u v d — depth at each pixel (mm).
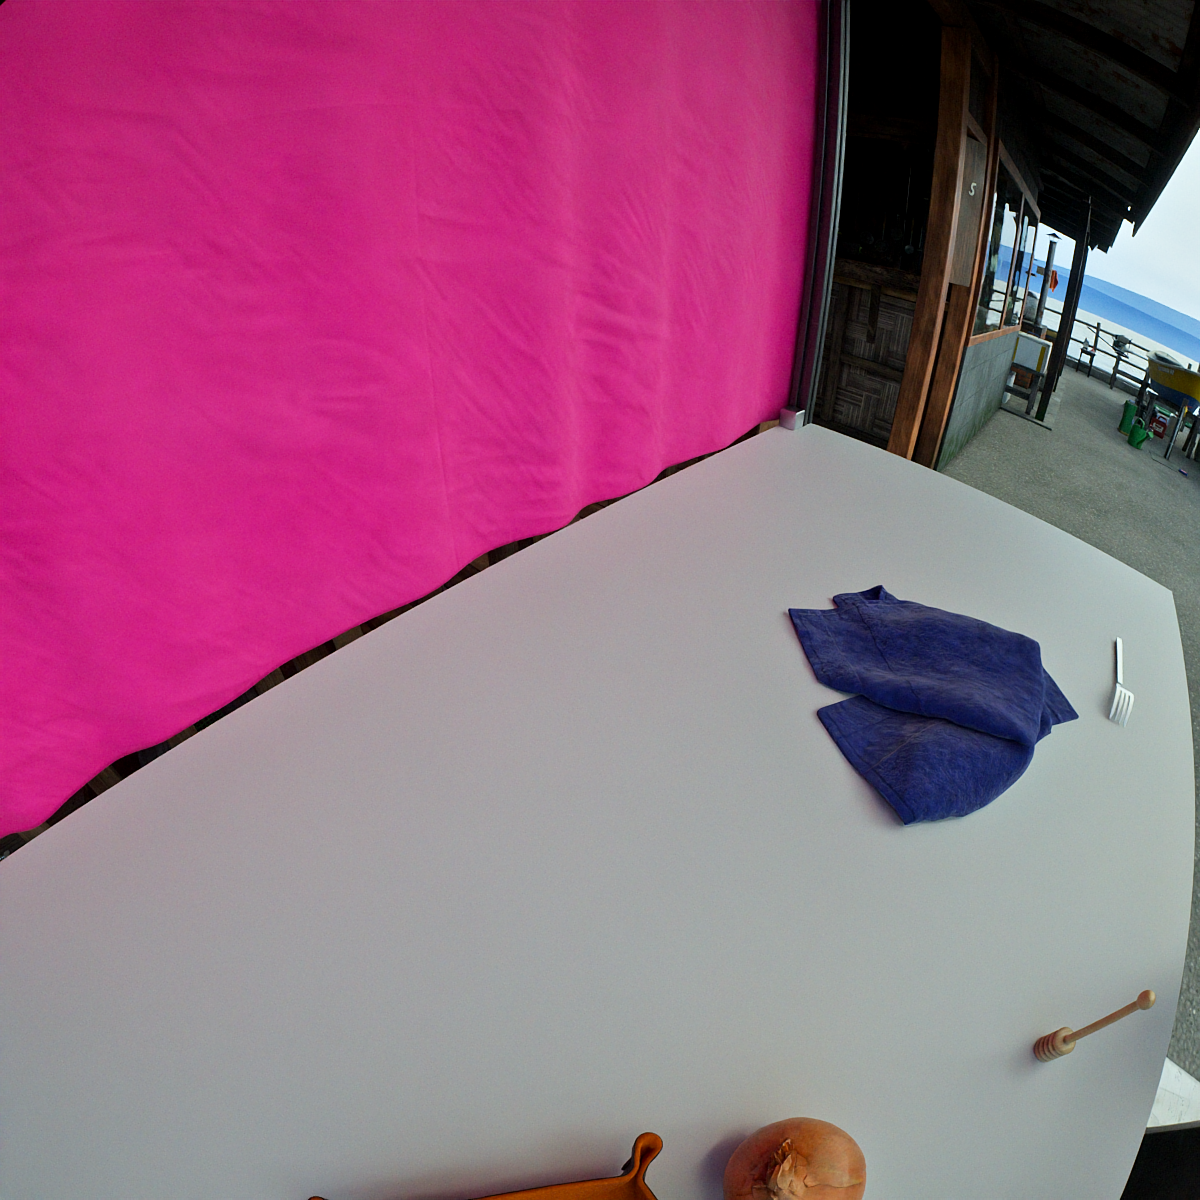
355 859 372
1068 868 337
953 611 604
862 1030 273
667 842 393
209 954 295
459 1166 213
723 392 874
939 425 2518
